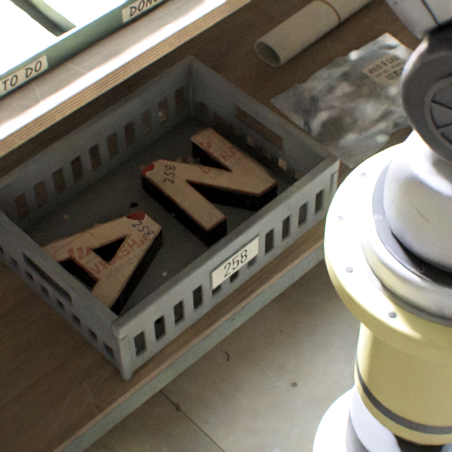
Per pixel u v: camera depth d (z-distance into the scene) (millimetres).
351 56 1734
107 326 1312
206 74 1575
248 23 1827
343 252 671
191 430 1578
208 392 1618
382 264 644
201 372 1640
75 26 895
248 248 1423
